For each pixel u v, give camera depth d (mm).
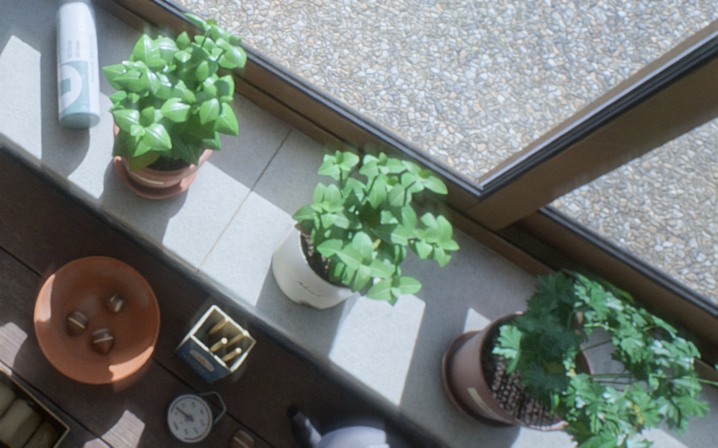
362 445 830
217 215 928
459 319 883
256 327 1037
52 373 959
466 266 910
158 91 735
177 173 823
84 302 990
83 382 955
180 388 956
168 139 695
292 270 829
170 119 737
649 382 652
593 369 863
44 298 954
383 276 653
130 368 918
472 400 798
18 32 1032
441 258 695
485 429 832
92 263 977
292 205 937
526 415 748
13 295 1000
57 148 960
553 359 660
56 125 974
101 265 980
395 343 869
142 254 1029
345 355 861
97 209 1064
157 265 1023
